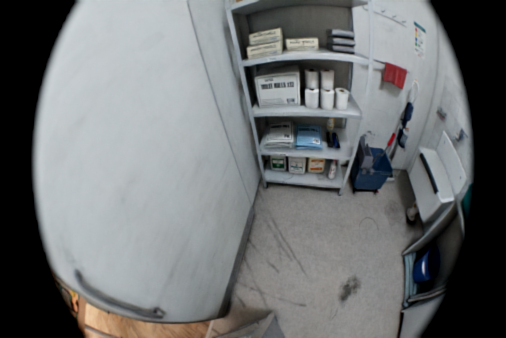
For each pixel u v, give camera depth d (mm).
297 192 1442
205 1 516
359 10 512
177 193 483
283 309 775
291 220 1261
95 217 172
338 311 623
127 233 269
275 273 985
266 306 820
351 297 650
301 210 1299
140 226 318
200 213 617
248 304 854
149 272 320
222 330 717
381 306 450
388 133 1000
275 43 693
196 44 495
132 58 245
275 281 941
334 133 1105
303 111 886
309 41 698
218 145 748
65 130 81
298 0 559
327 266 897
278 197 1462
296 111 904
